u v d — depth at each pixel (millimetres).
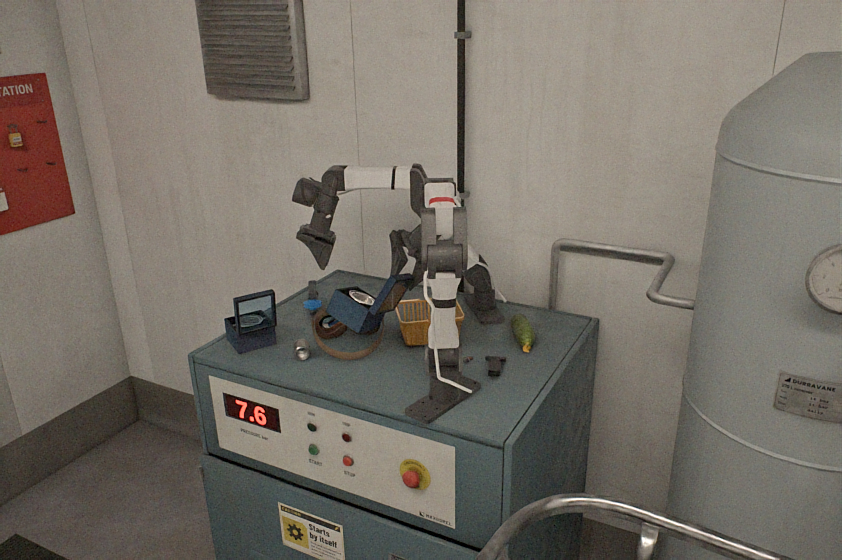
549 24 1823
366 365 1731
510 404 1559
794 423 1302
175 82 2483
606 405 2134
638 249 1880
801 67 1256
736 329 1341
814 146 1147
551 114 1902
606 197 1912
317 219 1926
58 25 2642
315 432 1674
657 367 2014
